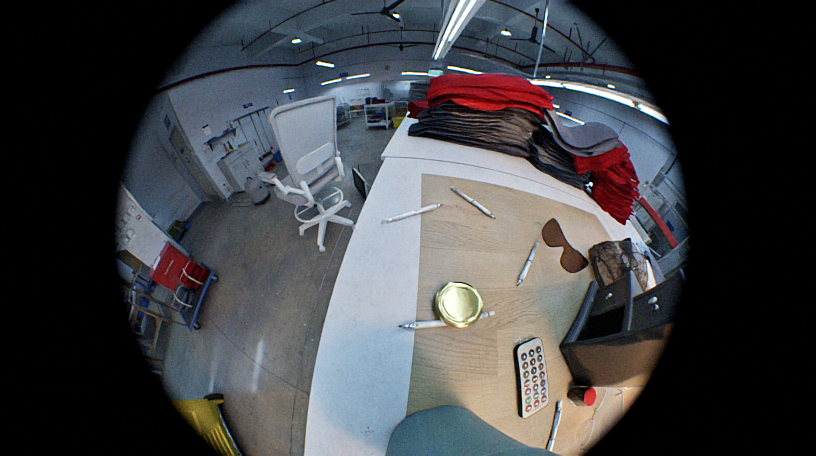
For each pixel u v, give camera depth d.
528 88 0.284
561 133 0.356
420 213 0.302
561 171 0.500
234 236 1.332
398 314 0.182
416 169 0.423
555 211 0.333
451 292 0.188
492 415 0.080
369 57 4.013
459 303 0.175
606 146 0.220
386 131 3.842
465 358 0.140
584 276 0.189
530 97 0.300
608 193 0.351
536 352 0.120
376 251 0.244
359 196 1.759
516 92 0.316
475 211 0.309
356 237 0.262
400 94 5.636
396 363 0.141
